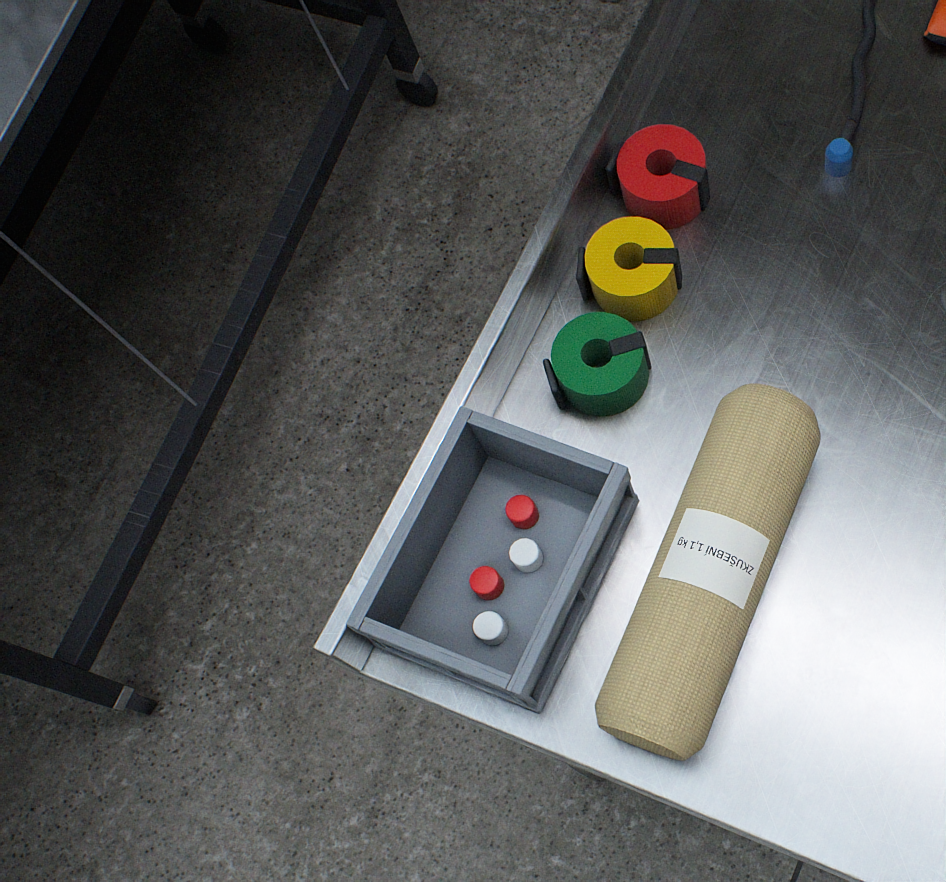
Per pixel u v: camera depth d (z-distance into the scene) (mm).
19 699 1771
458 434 874
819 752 862
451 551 917
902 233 993
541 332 988
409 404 1882
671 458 944
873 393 949
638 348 932
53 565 1836
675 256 954
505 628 885
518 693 809
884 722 865
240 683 1755
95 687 1610
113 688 1648
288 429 1882
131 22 1902
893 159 1016
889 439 935
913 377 951
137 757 1731
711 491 839
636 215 1007
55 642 1796
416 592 904
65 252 2012
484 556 914
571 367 931
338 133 1806
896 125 1026
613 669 820
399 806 1680
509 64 2073
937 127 1022
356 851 1665
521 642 890
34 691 1774
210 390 1674
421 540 878
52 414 1918
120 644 1788
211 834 1687
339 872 1657
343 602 861
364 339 1924
